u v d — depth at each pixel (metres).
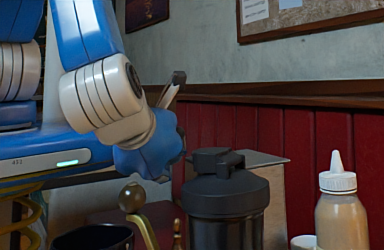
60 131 0.712
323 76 1.435
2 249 0.795
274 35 1.655
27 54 0.728
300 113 1.372
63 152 0.677
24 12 0.702
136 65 3.193
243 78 1.874
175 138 0.565
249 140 1.605
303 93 1.514
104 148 0.729
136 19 3.219
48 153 0.662
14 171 0.625
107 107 0.438
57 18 0.485
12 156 0.628
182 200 0.461
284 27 1.614
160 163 0.546
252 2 1.818
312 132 1.319
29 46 0.741
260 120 1.560
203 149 0.501
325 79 1.426
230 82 1.970
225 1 2.059
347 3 1.339
